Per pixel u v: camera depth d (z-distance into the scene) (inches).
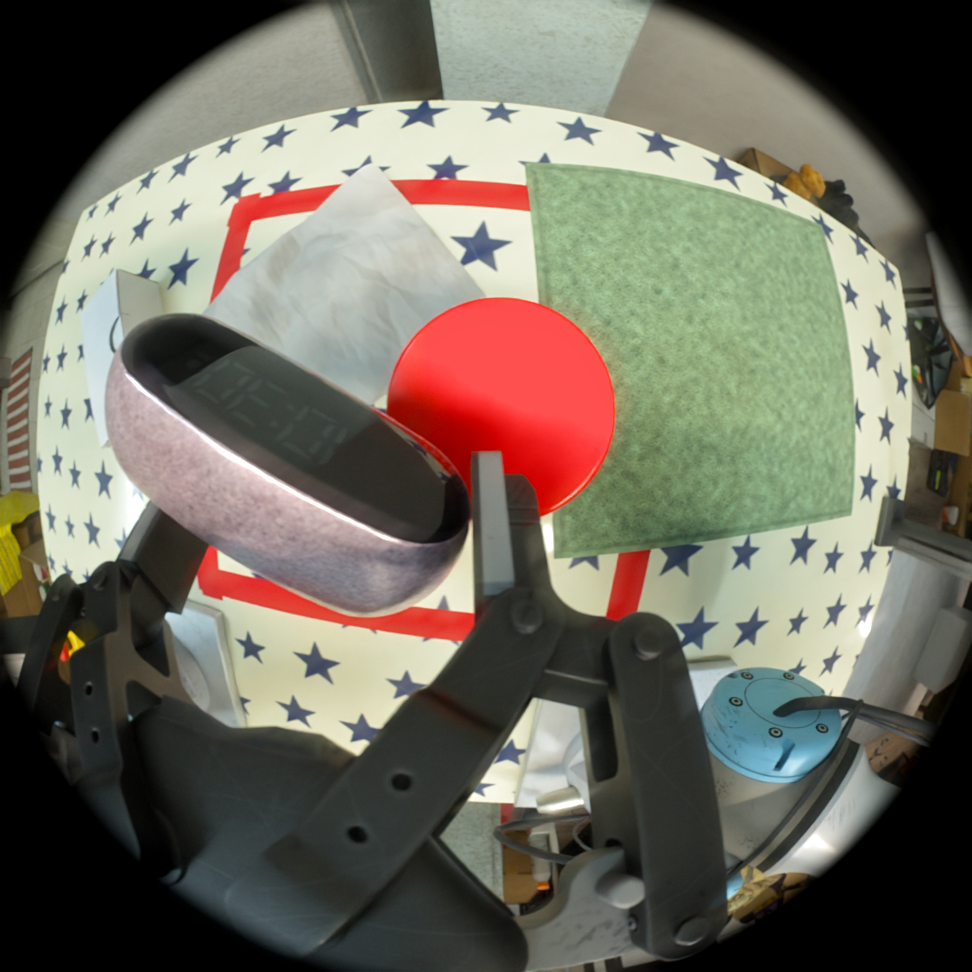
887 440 11.49
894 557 32.63
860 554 12.25
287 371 3.10
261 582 12.27
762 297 10.68
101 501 11.89
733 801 4.74
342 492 2.67
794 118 14.01
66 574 2.08
